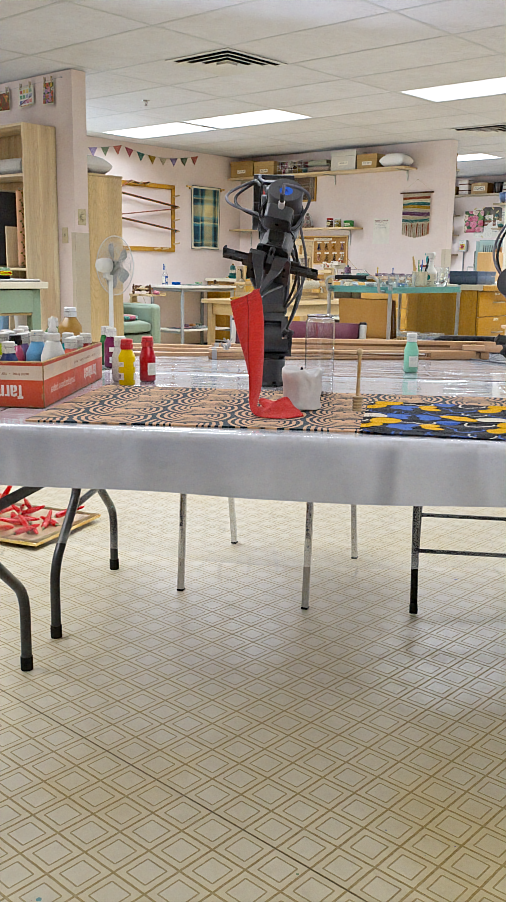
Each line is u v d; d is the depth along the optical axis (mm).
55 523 3439
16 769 1798
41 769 1799
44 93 6510
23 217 6555
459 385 2013
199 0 4636
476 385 2018
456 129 8639
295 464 1371
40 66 6258
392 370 2292
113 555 2970
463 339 2885
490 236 12939
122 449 1399
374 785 1763
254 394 1526
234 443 1376
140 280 10366
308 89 6872
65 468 1415
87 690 2135
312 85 6721
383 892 1463
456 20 4927
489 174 12652
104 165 6733
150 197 10298
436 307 6473
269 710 2053
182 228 10728
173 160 10456
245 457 1377
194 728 1968
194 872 1502
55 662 2282
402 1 4595
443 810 1687
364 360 2533
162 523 3529
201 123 8607
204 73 6371
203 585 2850
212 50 5695
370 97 7150
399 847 1577
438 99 7208
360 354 1580
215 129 8965
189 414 1530
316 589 2832
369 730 1973
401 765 1836
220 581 2889
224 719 2009
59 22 5109
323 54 5749
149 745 1895
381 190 9969
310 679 2212
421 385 2002
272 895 1451
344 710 2060
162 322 10709
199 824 1631
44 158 6469
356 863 1532
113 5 4756
